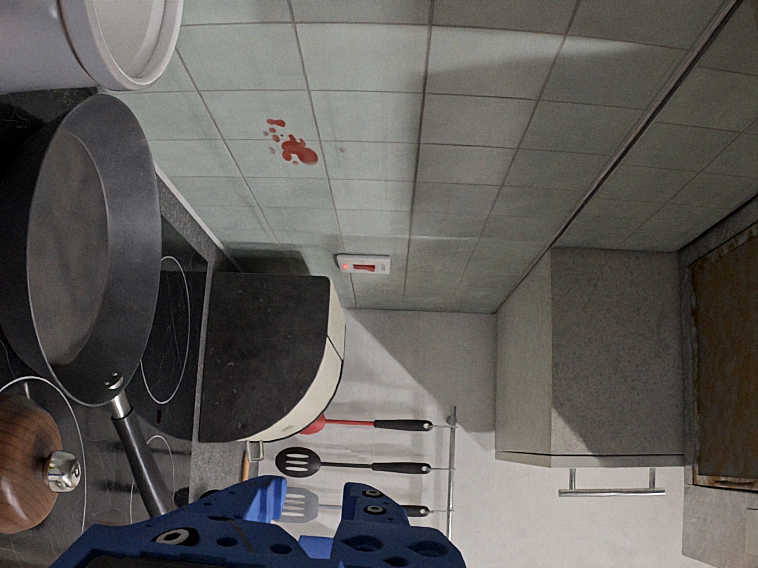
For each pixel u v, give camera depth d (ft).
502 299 4.312
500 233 2.974
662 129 1.877
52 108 1.526
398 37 1.528
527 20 1.421
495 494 4.530
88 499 1.823
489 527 4.479
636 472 4.538
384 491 4.548
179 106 1.898
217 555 0.215
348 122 1.986
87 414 1.834
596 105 1.780
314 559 0.218
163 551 0.214
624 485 4.520
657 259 3.098
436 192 2.525
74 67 0.824
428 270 3.678
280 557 0.218
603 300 3.057
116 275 1.929
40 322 1.520
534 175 2.307
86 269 1.776
